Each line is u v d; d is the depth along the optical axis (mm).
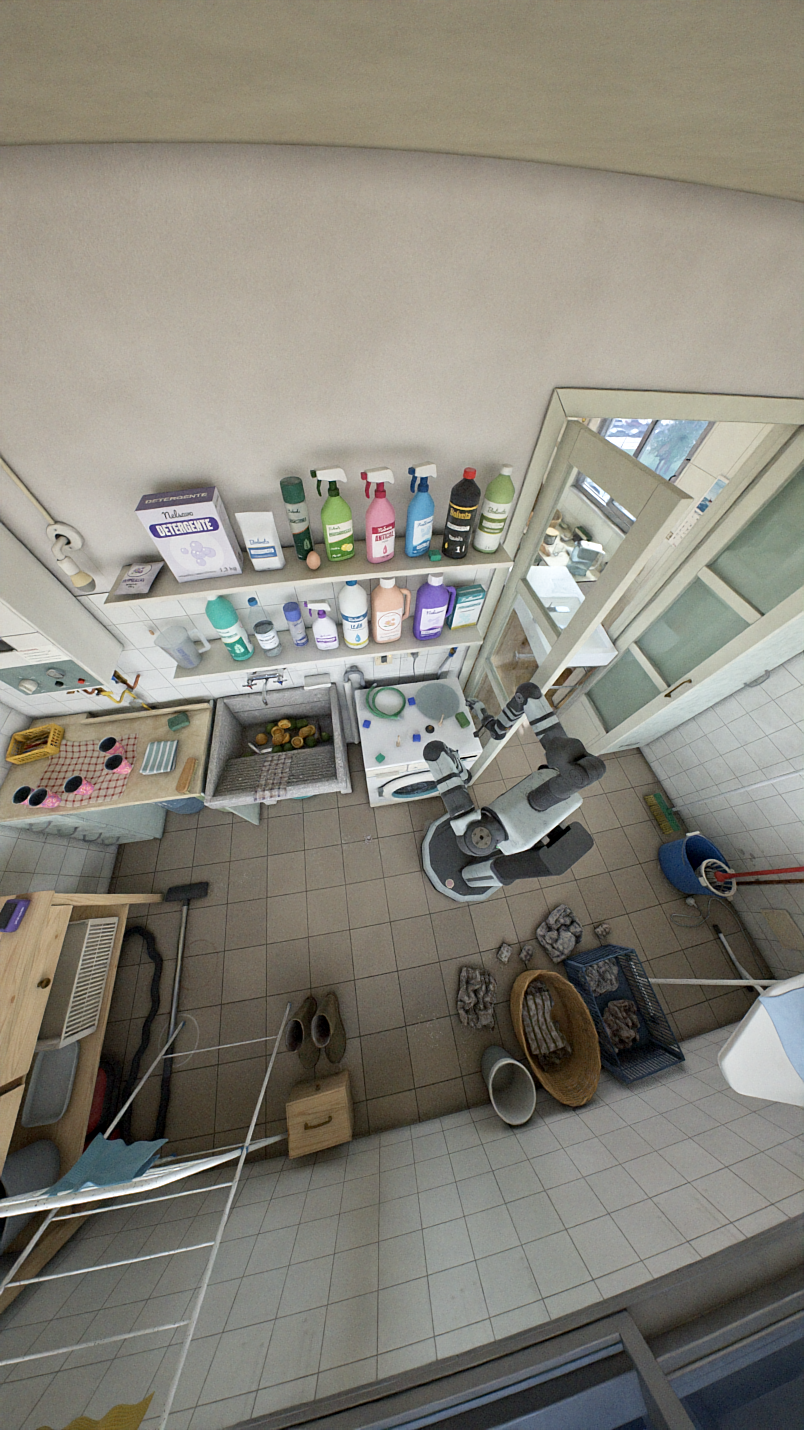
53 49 231
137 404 700
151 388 682
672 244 610
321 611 1176
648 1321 637
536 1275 755
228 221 515
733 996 1647
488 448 915
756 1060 945
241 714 1836
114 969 1458
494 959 1759
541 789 876
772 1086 910
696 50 218
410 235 562
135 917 1832
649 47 220
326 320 643
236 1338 726
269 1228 1007
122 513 890
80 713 1631
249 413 756
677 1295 656
